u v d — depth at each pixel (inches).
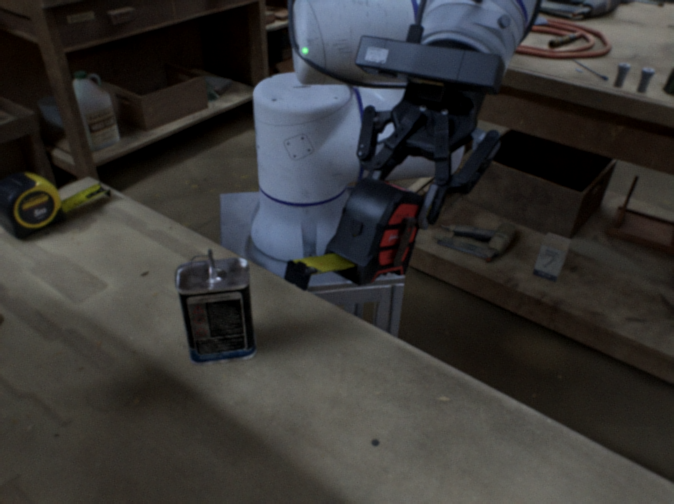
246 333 23.67
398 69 18.96
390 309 40.57
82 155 88.11
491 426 22.16
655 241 77.12
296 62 26.46
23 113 89.94
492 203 83.11
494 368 68.84
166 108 101.15
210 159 108.98
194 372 23.92
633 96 49.77
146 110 98.03
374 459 20.88
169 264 29.62
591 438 61.37
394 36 25.29
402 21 25.27
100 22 82.23
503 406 22.93
